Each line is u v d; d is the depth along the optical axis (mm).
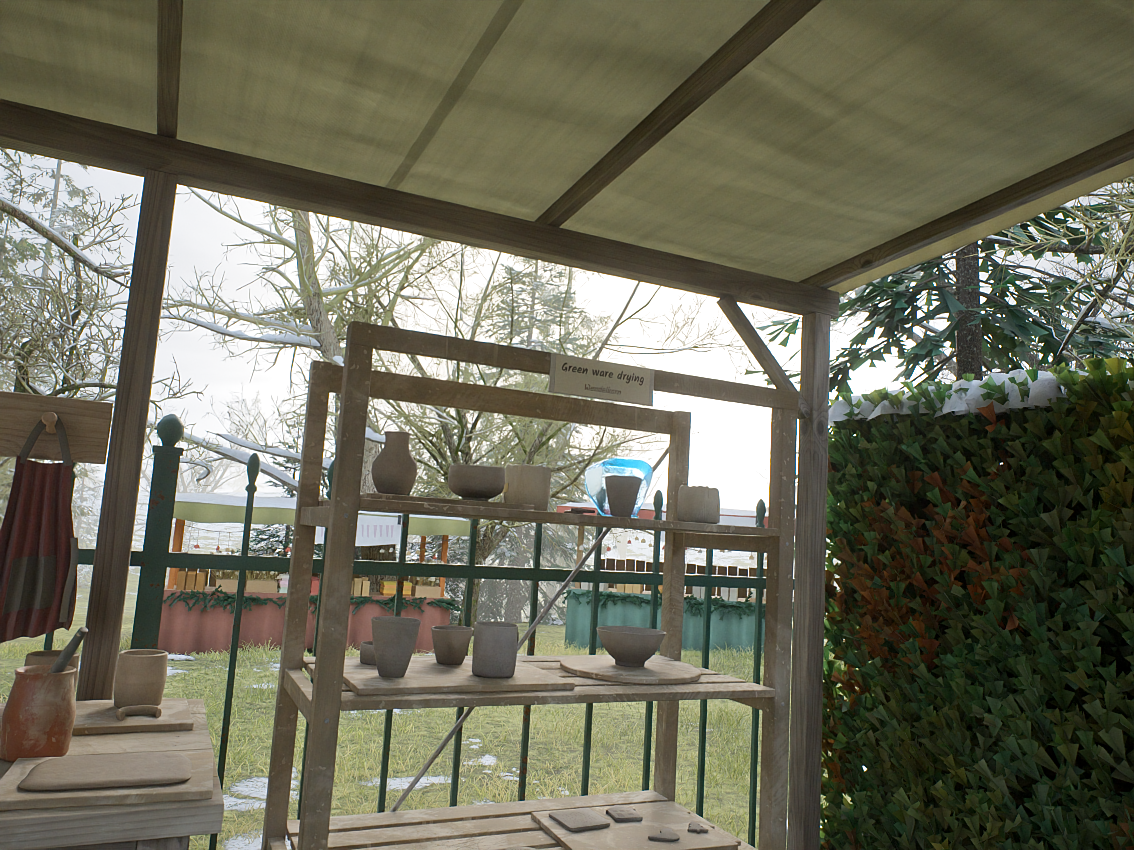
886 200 1955
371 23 1386
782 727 1684
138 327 1652
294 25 1409
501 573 2099
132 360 1642
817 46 1423
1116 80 1469
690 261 2234
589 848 1600
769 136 1698
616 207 2064
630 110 1645
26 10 1399
